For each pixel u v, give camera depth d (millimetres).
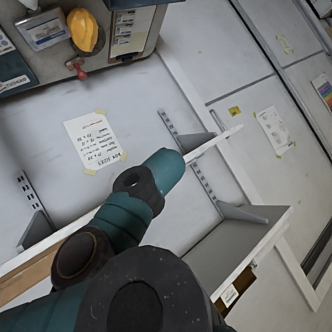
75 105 601
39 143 537
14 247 459
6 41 357
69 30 401
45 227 453
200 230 651
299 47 1276
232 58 1032
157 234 596
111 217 96
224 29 1074
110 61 616
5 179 487
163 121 700
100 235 87
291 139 1046
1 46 360
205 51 967
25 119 539
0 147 500
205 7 1064
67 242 88
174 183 128
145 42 623
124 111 657
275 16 1264
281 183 933
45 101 571
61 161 548
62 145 559
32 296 448
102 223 94
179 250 609
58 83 598
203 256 531
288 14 1346
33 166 518
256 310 654
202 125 758
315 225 953
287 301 710
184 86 756
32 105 554
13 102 537
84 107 610
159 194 122
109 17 460
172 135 695
